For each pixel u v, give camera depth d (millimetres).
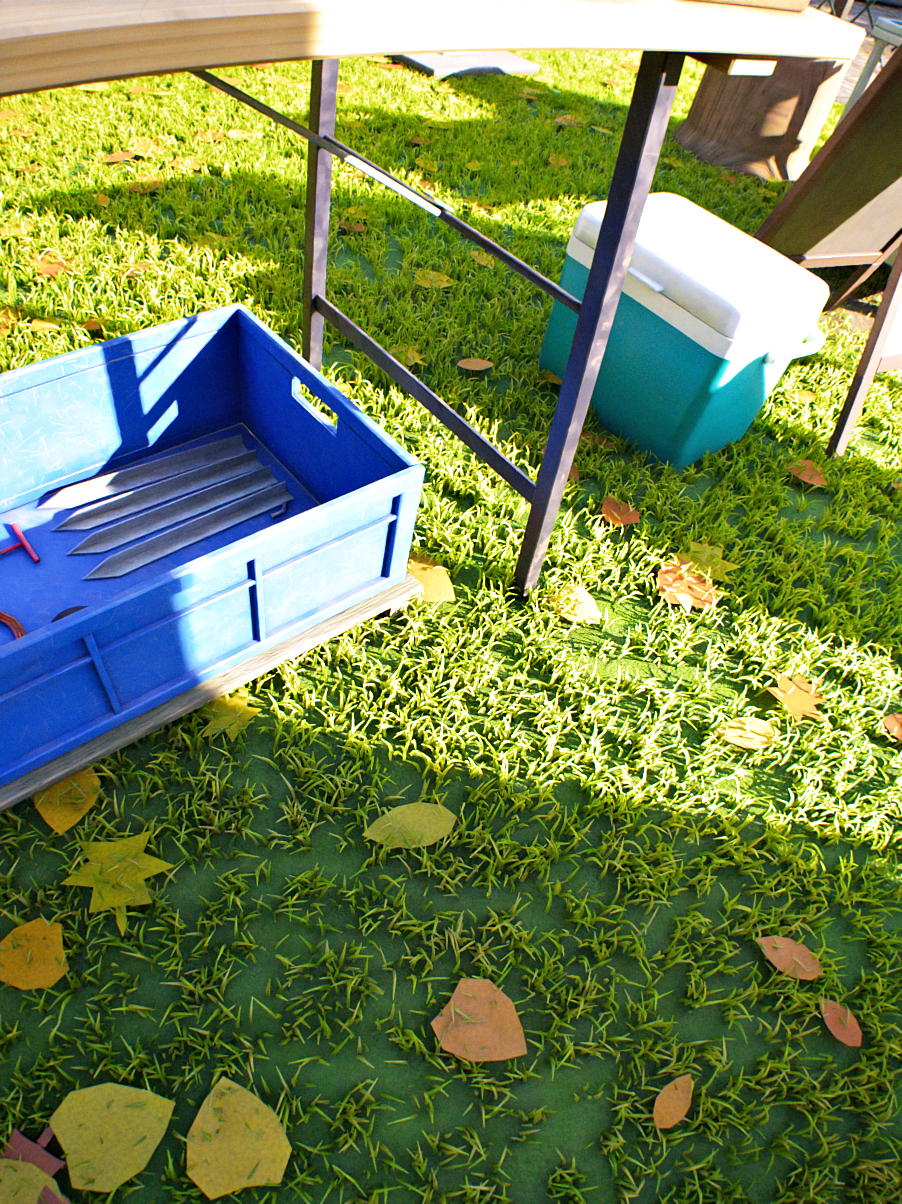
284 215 1703
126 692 806
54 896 738
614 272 684
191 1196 610
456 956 757
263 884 799
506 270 1677
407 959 773
